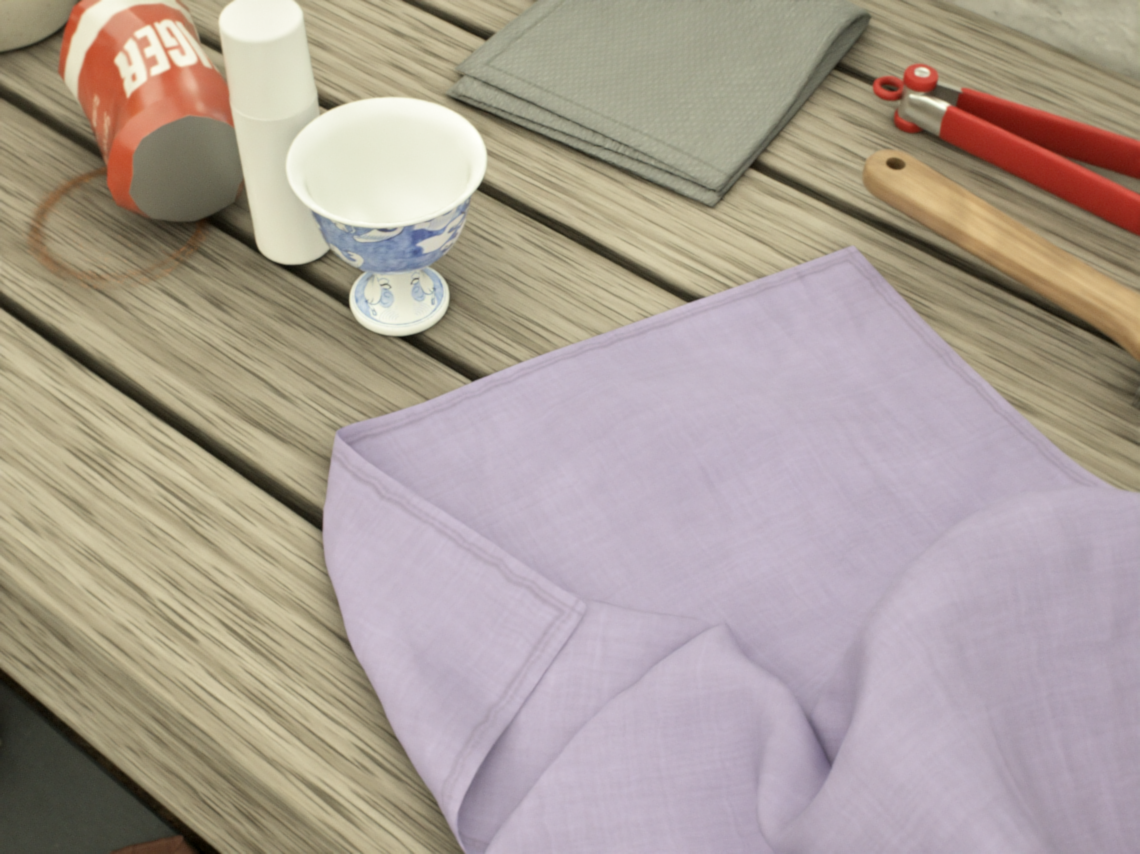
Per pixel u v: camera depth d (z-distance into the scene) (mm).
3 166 656
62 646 1072
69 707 1039
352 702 483
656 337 592
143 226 632
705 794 459
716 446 545
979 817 370
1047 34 789
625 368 576
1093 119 695
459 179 570
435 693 468
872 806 382
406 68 709
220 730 475
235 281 611
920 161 671
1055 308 615
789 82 692
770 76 694
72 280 609
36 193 645
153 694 488
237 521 530
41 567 515
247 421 561
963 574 421
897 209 606
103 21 619
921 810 375
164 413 575
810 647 496
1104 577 433
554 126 671
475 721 466
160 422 561
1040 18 787
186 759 1015
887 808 380
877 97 702
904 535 530
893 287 616
